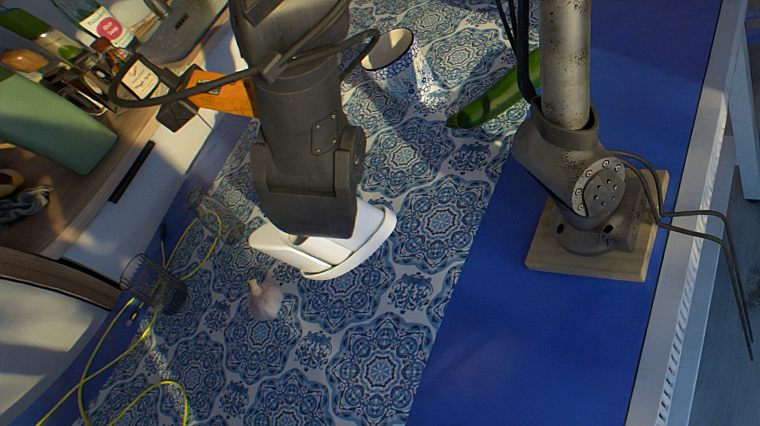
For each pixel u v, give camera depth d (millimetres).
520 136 581
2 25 911
